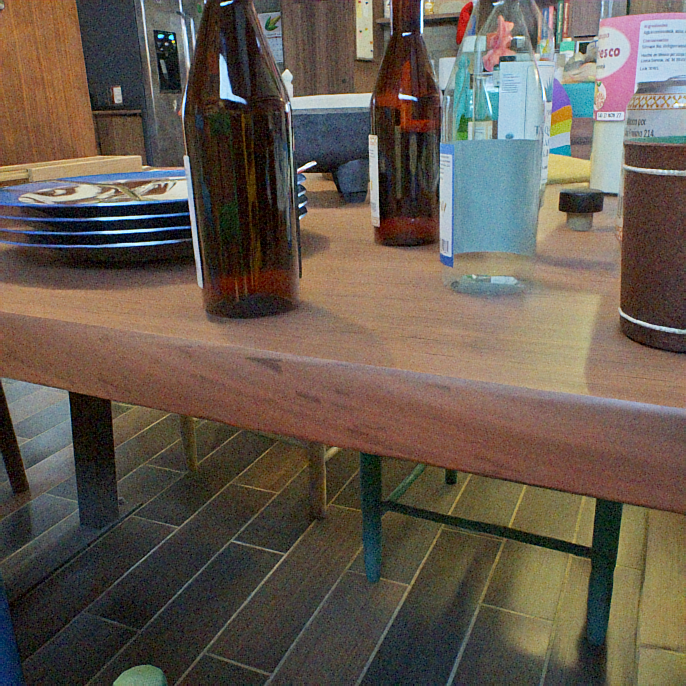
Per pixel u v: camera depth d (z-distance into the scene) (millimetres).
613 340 336
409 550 1425
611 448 277
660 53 757
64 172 882
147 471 1771
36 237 555
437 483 1673
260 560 1408
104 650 1184
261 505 1603
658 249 307
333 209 794
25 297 450
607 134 811
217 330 370
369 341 346
